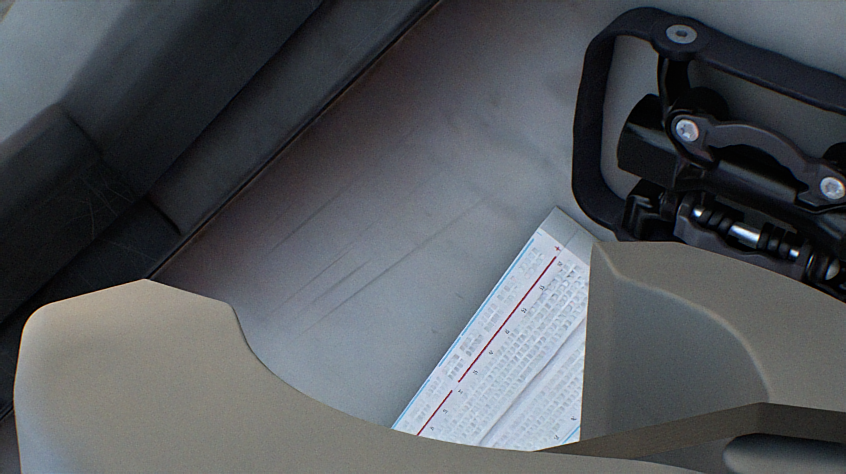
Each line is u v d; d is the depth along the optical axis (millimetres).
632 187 436
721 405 176
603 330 208
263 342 581
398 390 553
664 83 390
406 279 514
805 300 182
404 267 510
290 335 569
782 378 160
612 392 202
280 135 425
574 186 431
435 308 514
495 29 428
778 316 176
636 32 388
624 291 195
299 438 149
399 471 144
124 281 462
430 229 492
